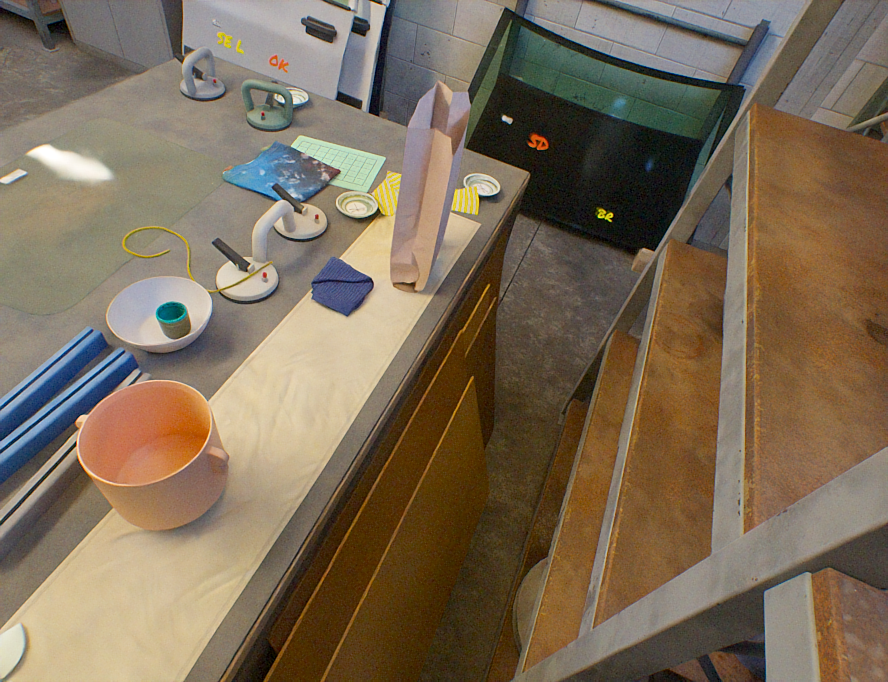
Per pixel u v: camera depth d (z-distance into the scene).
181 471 0.617
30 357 0.853
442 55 2.833
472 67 2.814
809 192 0.880
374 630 1.074
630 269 2.691
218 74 1.554
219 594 0.677
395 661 1.214
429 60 2.878
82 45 3.172
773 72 1.066
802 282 0.707
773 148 0.972
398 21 2.804
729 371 0.643
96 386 0.805
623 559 0.794
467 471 1.488
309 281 1.065
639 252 2.657
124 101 1.380
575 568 1.140
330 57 2.371
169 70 1.522
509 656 1.352
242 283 0.994
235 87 1.521
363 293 1.047
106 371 0.821
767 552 0.407
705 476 0.915
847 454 0.526
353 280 1.053
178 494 0.644
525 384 2.095
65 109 1.313
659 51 2.439
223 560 0.703
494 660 1.340
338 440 0.846
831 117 2.358
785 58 1.044
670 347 1.109
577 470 1.307
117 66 3.172
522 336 2.262
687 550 0.820
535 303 2.410
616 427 1.403
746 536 0.443
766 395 0.561
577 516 1.220
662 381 1.044
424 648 1.398
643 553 0.806
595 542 1.186
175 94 1.443
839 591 0.345
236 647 0.643
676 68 2.457
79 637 0.625
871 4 2.078
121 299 0.893
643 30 2.409
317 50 2.381
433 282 1.121
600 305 2.474
